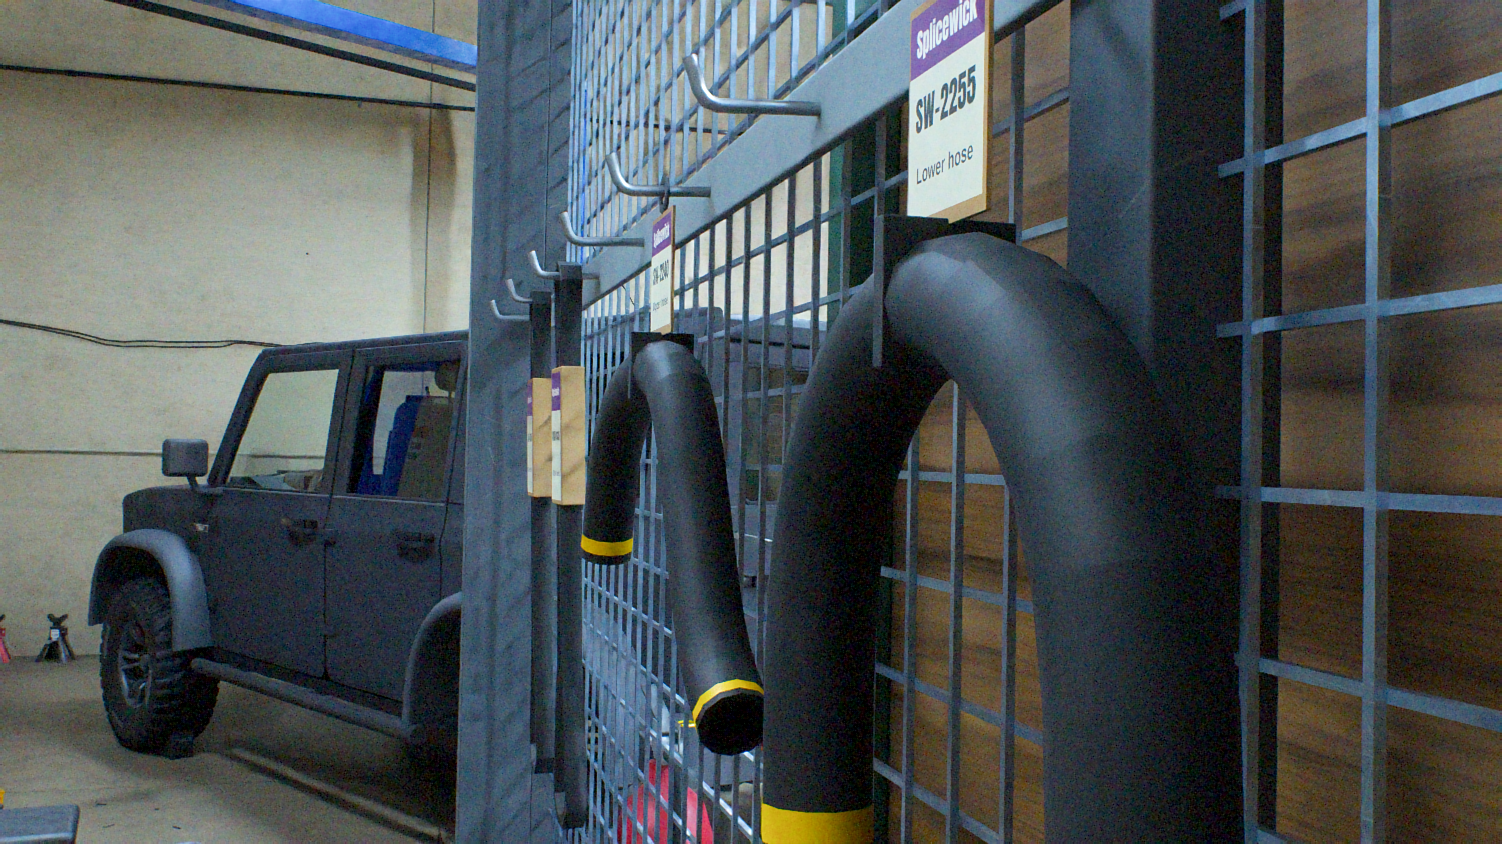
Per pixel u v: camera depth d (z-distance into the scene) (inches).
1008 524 20.64
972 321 14.72
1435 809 17.42
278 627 206.26
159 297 348.67
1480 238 16.98
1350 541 19.09
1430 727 17.55
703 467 30.39
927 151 18.05
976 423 31.10
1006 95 30.08
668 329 33.94
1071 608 12.49
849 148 28.45
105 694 243.97
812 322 30.22
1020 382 13.66
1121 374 13.37
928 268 16.08
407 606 178.44
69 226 342.94
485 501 71.47
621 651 52.79
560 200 72.97
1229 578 15.89
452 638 170.26
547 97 72.89
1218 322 15.92
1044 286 14.50
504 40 72.30
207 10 353.53
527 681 71.89
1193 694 11.96
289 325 357.68
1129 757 11.94
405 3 368.11
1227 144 16.01
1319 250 19.90
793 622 21.16
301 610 200.61
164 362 348.67
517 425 72.04
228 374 353.06
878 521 20.92
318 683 198.25
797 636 21.12
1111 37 16.58
